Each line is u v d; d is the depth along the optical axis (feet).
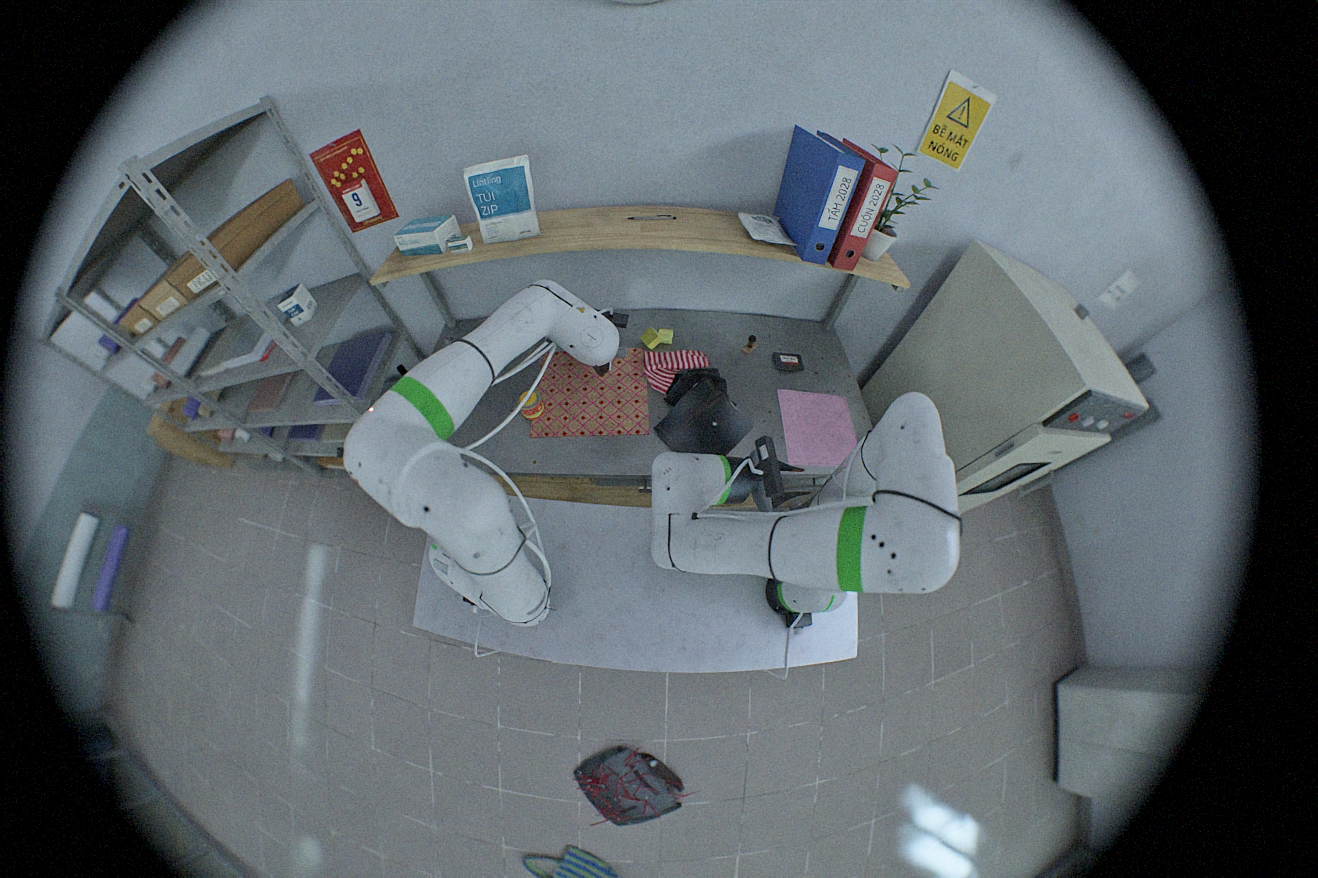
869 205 1.759
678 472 2.070
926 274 3.080
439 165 2.293
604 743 4.124
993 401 2.345
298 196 1.927
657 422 3.506
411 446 1.182
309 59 0.905
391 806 3.087
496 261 3.543
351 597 5.065
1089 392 1.235
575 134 2.206
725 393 3.489
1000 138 1.235
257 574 5.019
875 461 1.505
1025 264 2.307
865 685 4.244
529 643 2.637
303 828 2.297
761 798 3.451
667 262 3.631
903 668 4.265
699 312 4.236
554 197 2.836
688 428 3.391
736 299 4.082
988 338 2.310
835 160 1.526
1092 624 3.039
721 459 2.198
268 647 4.248
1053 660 3.406
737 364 3.838
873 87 1.379
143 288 1.927
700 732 4.175
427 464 1.175
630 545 3.043
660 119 2.070
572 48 1.443
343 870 2.008
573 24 1.251
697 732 4.178
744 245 2.454
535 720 4.290
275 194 1.636
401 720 4.041
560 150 2.351
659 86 1.774
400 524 5.810
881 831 2.645
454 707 4.293
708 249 2.472
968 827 2.113
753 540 1.605
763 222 2.509
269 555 5.281
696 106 1.925
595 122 2.103
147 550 4.716
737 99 1.811
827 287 3.680
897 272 2.457
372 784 3.257
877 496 1.277
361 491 6.115
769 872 2.599
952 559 0.885
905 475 1.122
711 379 3.694
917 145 1.707
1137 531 2.395
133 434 4.764
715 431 3.390
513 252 2.493
